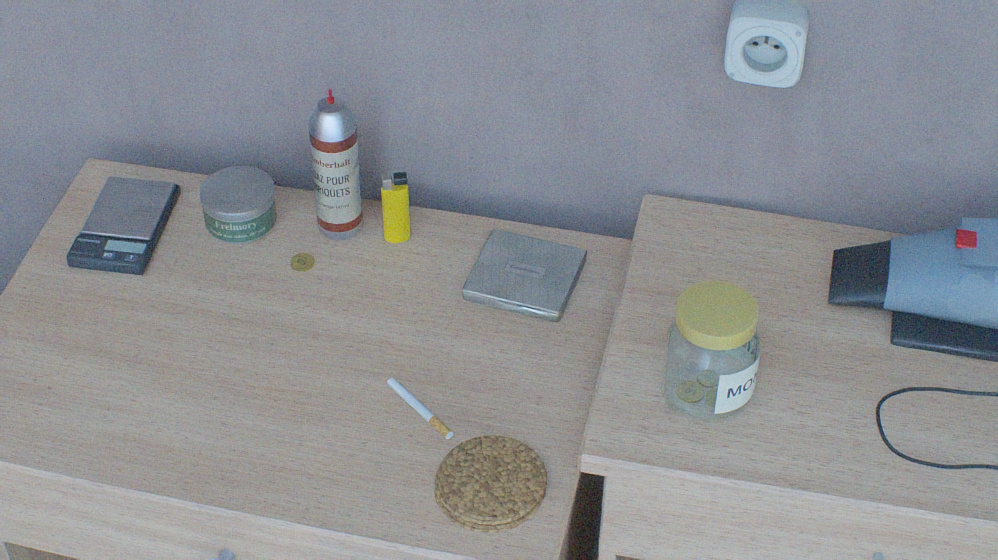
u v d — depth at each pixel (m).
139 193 1.598
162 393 1.425
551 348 1.470
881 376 1.391
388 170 1.642
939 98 1.432
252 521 1.326
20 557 1.567
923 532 1.324
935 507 1.283
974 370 1.397
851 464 1.317
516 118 1.559
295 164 1.664
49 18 1.602
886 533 1.334
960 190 1.495
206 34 1.573
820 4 1.395
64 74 1.650
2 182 1.782
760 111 1.489
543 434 1.394
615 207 1.608
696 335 1.289
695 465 1.317
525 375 1.445
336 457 1.373
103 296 1.515
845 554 1.364
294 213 1.605
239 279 1.534
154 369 1.446
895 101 1.445
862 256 1.451
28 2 1.593
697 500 1.358
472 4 1.480
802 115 1.480
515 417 1.408
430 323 1.493
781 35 1.379
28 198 1.790
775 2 1.397
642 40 1.465
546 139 1.569
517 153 1.589
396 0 1.496
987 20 1.365
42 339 1.472
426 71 1.545
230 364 1.452
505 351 1.467
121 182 1.611
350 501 1.338
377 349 1.468
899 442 1.335
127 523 1.408
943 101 1.433
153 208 1.581
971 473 1.309
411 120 1.590
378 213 1.605
